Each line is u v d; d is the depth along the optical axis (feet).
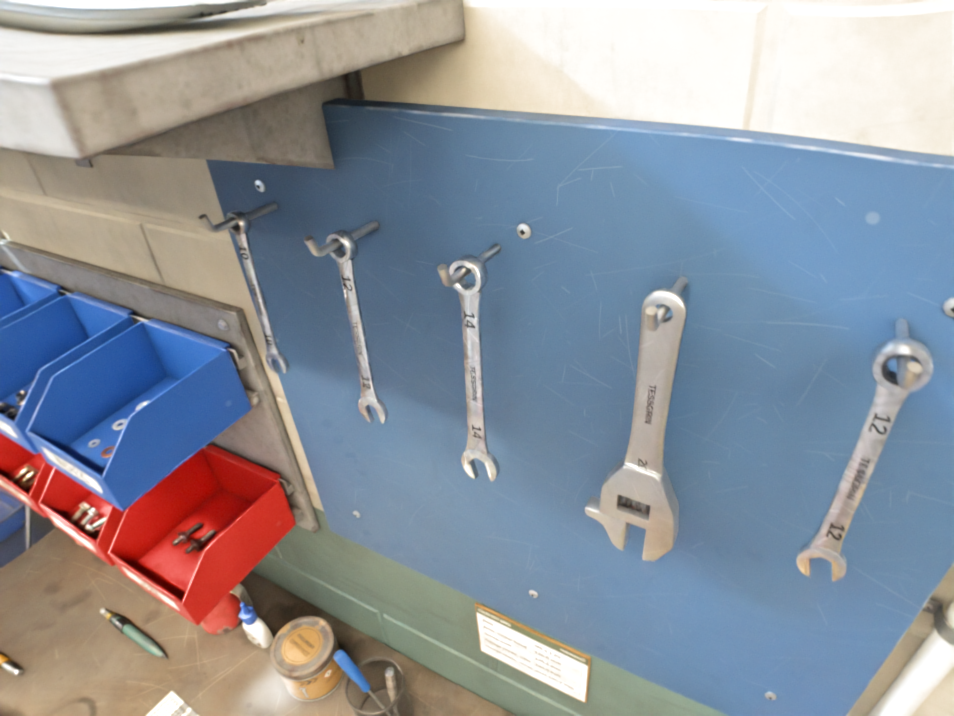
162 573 2.464
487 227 1.243
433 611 2.655
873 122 0.895
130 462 1.855
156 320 2.280
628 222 1.085
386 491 2.071
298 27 0.797
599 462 1.469
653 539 1.288
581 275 1.195
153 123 0.657
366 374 1.491
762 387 1.137
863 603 1.302
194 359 2.235
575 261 1.184
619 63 1.038
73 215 2.302
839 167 0.871
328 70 0.864
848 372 1.038
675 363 1.047
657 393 1.093
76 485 2.763
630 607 1.739
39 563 3.678
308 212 1.484
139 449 1.873
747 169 0.938
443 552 2.110
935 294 0.896
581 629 1.938
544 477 1.607
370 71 1.291
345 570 2.887
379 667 2.845
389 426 1.839
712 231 1.020
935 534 1.119
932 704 1.502
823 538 1.078
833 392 1.072
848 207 0.895
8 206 2.557
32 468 2.954
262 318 1.585
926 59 0.821
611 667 2.174
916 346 0.831
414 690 2.965
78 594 3.482
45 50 0.773
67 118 0.577
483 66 1.162
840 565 1.085
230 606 3.218
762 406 1.160
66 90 0.568
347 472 2.131
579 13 1.023
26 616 3.375
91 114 0.594
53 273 2.601
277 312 1.791
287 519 2.589
